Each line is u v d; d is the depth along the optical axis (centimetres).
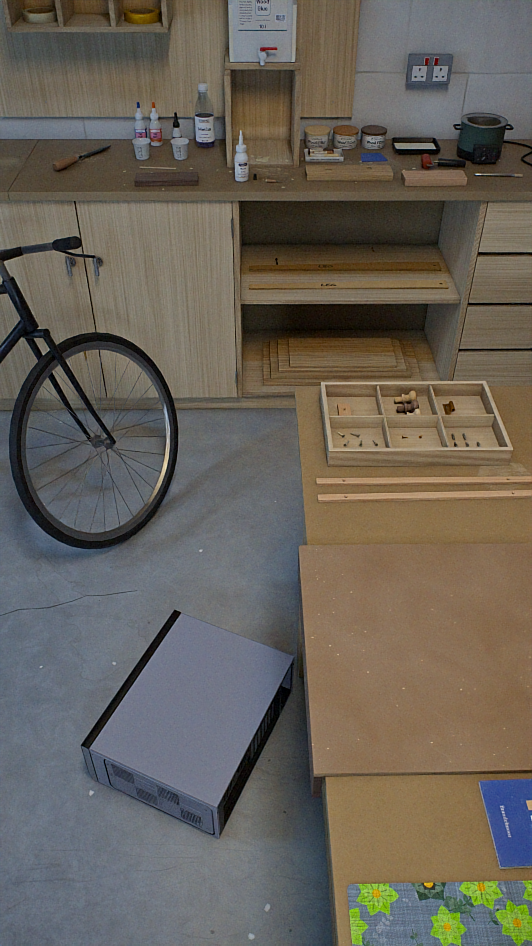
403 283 280.0
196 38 255.3
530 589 120.6
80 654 218.8
